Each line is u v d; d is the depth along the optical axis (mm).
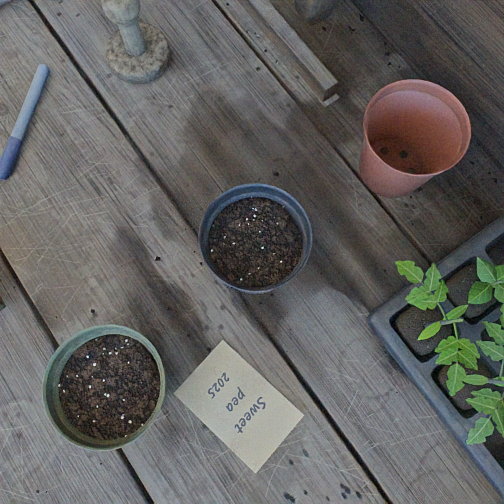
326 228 497
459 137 441
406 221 498
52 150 518
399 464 441
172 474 439
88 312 475
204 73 541
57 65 544
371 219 499
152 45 530
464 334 419
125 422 381
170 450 444
